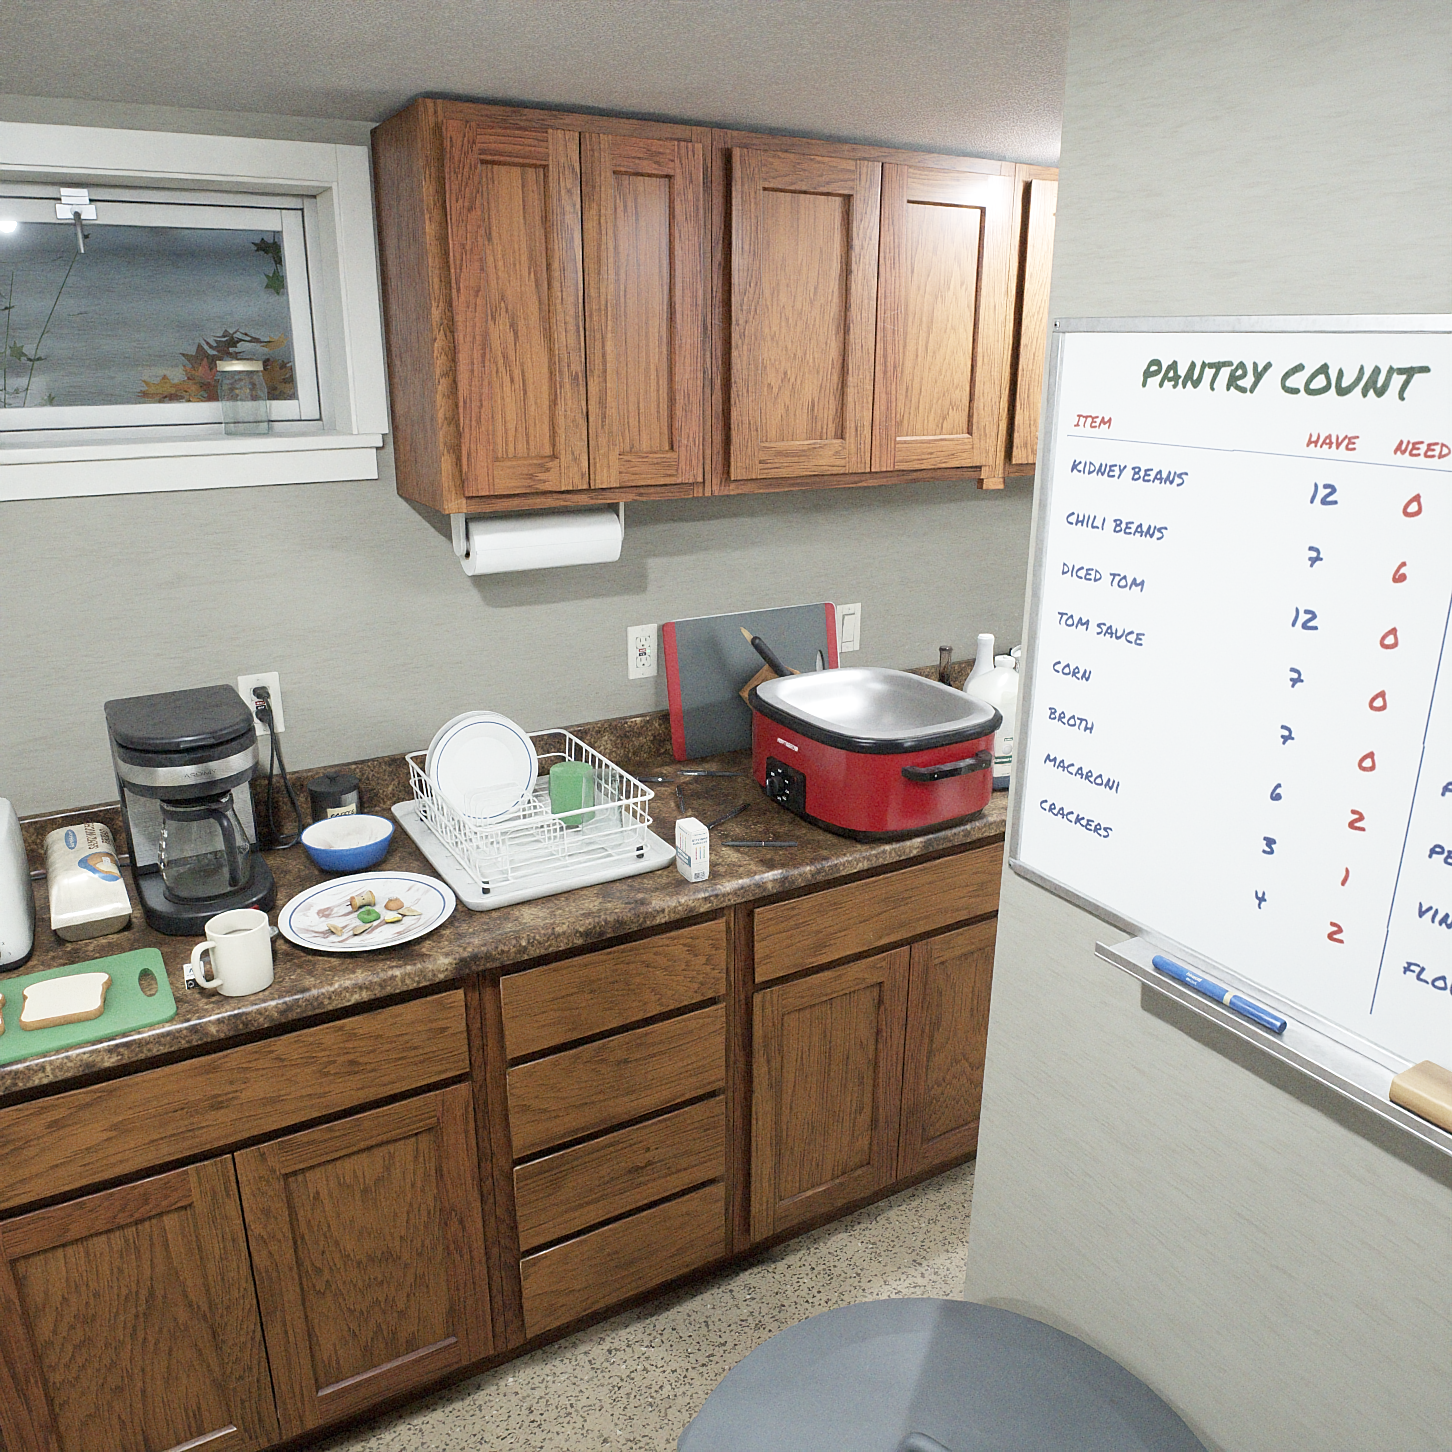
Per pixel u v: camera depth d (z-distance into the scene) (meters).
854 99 1.744
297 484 2.025
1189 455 1.043
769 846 2.079
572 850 2.060
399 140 1.800
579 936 1.807
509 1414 1.999
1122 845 1.183
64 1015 1.500
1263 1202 1.105
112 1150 1.535
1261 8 0.923
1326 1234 1.048
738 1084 2.112
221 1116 1.601
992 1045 1.425
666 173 1.878
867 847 2.082
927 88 1.664
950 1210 2.491
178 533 1.948
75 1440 1.625
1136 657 1.131
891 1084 2.296
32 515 1.831
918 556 2.784
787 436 2.139
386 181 1.890
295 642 2.096
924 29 1.351
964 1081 2.424
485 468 1.858
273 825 2.037
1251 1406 1.152
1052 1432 1.168
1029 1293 1.434
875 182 2.079
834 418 2.181
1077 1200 1.333
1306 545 0.957
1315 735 0.977
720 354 2.037
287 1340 1.750
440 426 1.823
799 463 2.157
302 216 2.045
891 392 2.220
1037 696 1.256
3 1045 1.455
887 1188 2.518
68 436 1.937
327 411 2.139
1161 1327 1.246
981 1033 2.410
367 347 2.009
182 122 1.790
